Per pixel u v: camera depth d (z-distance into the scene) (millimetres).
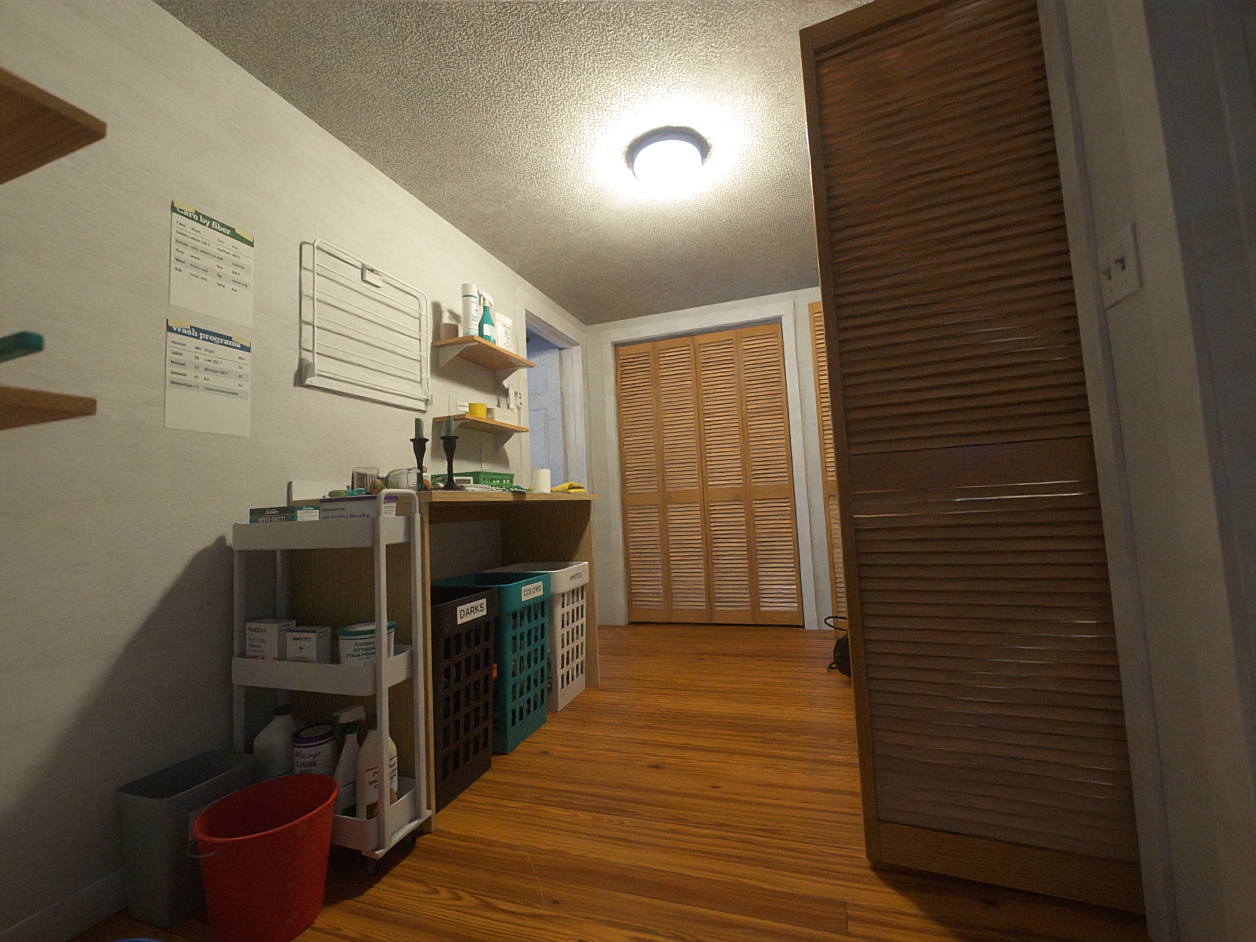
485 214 2428
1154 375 855
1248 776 695
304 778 1245
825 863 1201
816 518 3380
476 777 1658
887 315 1225
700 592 3624
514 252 2799
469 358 2509
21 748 1037
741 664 2712
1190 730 830
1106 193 944
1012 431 1117
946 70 1196
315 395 1737
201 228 1434
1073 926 987
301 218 1734
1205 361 734
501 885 1184
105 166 1238
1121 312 930
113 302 1236
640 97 1777
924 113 1297
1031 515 1093
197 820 1067
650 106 1820
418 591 1382
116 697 1187
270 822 1209
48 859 1060
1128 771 1104
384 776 1231
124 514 1227
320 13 1418
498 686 1844
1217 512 720
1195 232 742
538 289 3283
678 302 3612
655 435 3787
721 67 1669
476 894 1159
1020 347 1110
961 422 1233
